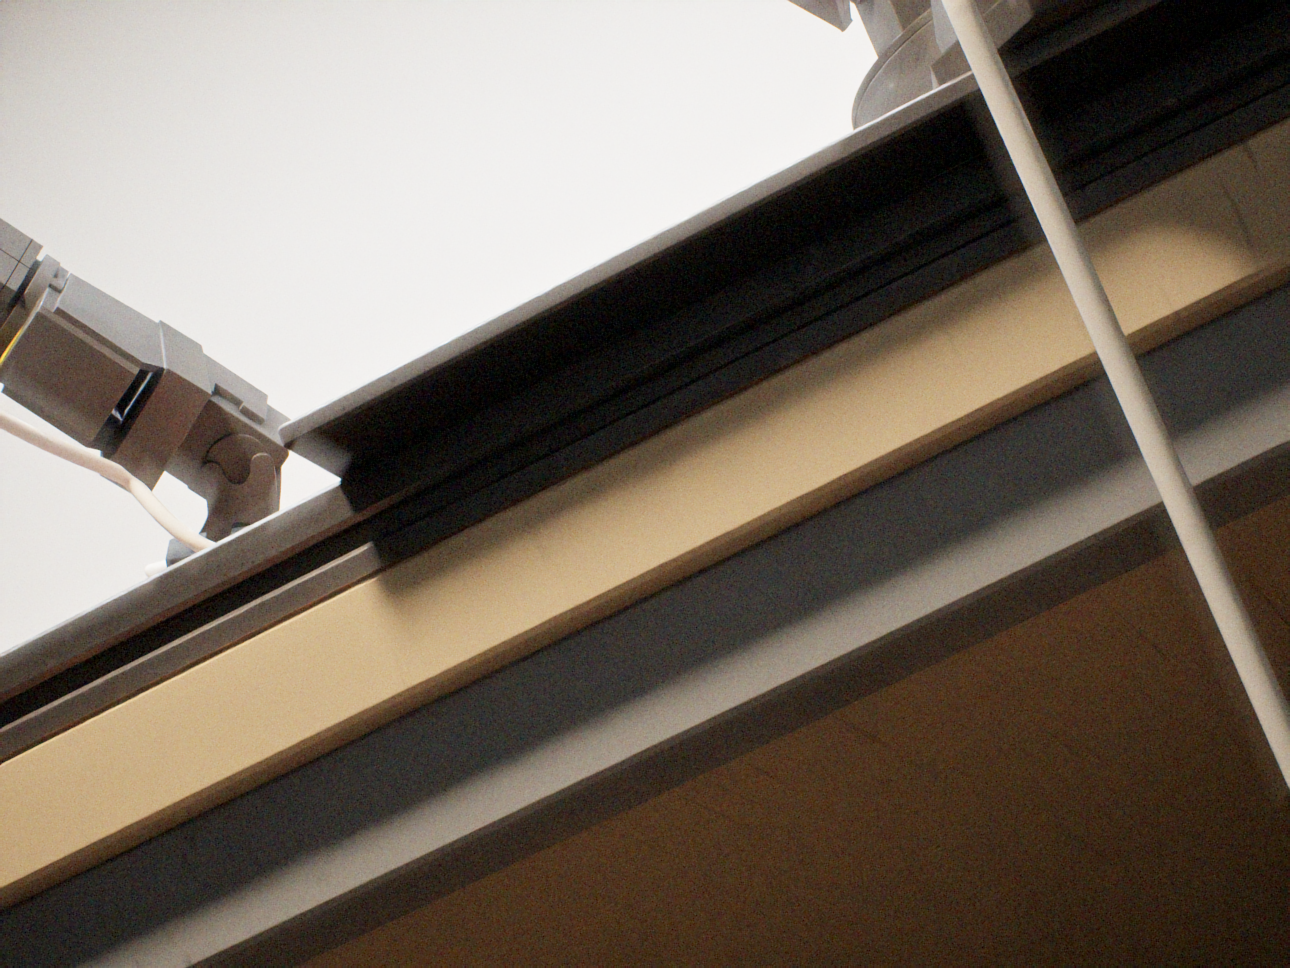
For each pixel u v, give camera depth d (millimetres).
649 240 804
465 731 822
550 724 815
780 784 1002
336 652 828
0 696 871
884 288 814
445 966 1052
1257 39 796
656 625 812
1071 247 702
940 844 1135
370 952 1008
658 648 810
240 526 1394
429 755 824
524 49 2124
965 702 994
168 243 2180
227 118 2186
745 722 810
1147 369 785
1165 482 685
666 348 829
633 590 809
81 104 2226
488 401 842
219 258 2164
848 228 820
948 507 794
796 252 823
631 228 2072
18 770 850
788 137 2050
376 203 2135
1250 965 1544
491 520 821
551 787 812
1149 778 1157
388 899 836
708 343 827
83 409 1305
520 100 2117
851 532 801
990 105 717
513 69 2123
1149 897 1331
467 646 816
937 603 790
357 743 831
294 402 2123
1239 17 797
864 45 2047
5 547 2170
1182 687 1066
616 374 832
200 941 834
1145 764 1137
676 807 985
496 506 835
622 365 832
